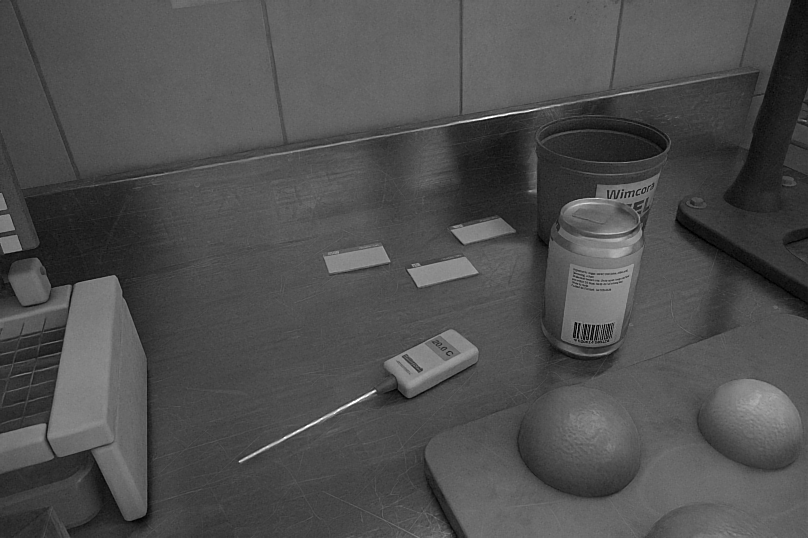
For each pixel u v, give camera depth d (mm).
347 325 523
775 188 619
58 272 581
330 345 501
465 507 348
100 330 387
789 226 598
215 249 625
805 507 338
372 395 441
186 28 546
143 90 560
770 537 291
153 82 559
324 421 431
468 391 450
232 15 554
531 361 474
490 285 563
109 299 416
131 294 577
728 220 613
